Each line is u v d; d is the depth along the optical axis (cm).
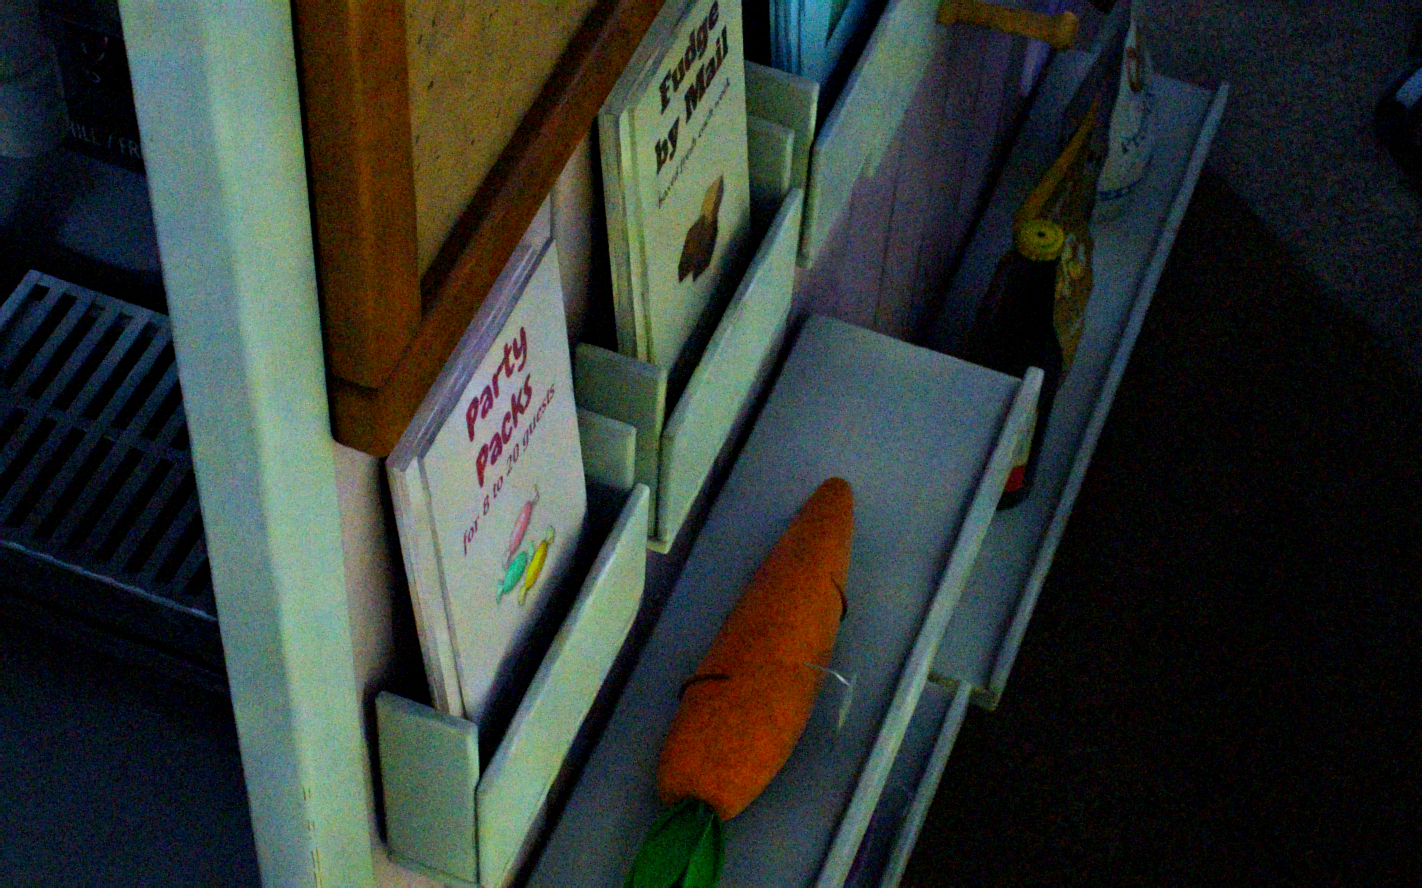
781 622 114.3
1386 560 208.2
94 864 95.2
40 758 97.9
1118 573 206.0
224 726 99.2
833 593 117.1
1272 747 196.4
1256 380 219.6
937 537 124.3
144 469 98.2
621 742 116.1
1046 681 199.1
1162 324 223.1
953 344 180.3
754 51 105.3
